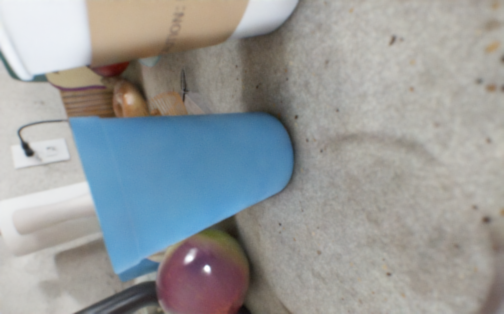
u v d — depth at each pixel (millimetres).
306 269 154
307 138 127
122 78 421
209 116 119
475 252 80
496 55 66
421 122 84
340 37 100
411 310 103
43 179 596
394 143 93
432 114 81
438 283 92
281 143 128
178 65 238
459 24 70
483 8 66
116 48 87
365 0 89
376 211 105
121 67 350
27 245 409
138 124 98
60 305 480
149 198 94
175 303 176
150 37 88
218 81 185
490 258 77
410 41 81
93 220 446
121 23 78
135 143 93
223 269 180
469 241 81
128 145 91
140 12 77
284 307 187
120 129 93
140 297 220
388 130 93
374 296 117
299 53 118
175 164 99
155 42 92
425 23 76
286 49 124
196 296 173
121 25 78
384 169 98
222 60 174
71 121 88
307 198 138
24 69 79
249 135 119
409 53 82
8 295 467
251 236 203
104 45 83
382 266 110
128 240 91
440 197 85
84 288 504
